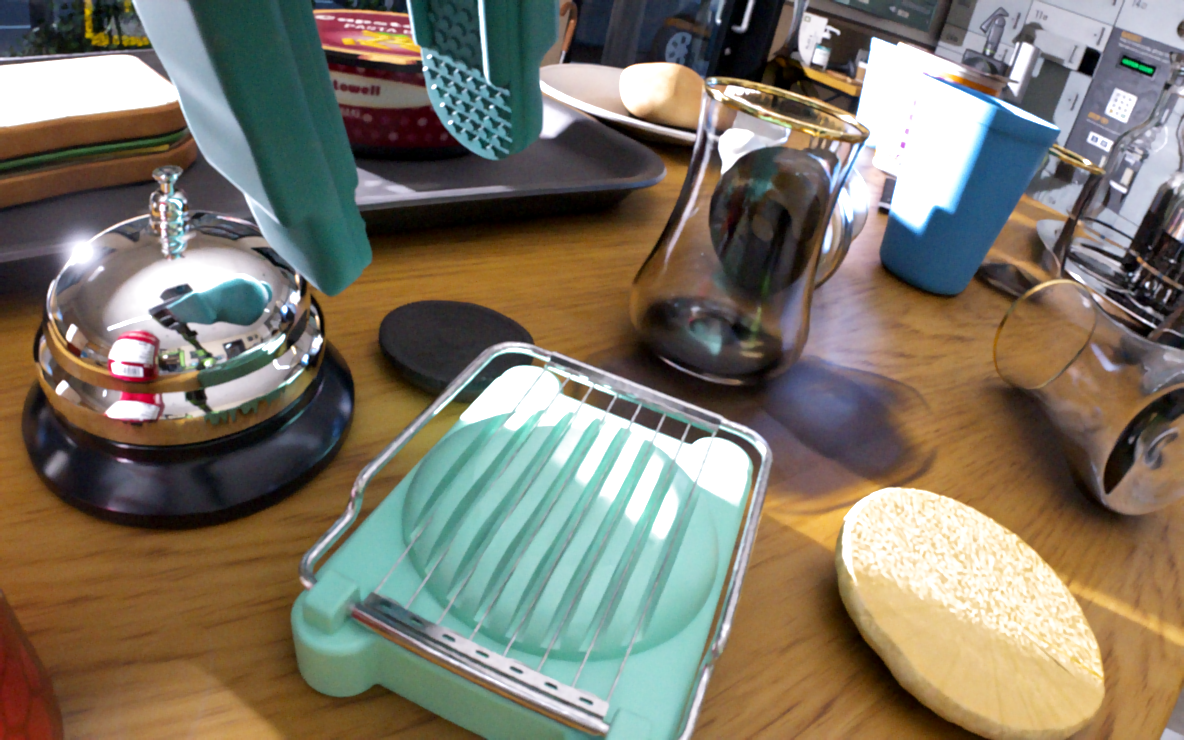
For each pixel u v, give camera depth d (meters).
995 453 0.224
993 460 0.220
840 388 0.238
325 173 0.107
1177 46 2.445
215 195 0.257
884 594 0.142
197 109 0.101
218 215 0.152
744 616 0.147
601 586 0.115
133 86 0.260
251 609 0.121
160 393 0.125
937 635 0.135
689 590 0.122
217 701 0.104
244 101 0.087
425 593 0.117
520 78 0.135
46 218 0.216
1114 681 0.143
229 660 0.111
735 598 0.117
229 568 0.128
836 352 0.261
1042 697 0.126
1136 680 0.144
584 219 0.318
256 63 0.084
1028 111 3.092
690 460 0.164
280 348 0.143
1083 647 0.141
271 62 0.086
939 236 0.317
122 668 0.103
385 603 0.110
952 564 0.156
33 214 0.217
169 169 0.132
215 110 0.094
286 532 0.139
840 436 0.212
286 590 0.127
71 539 0.121
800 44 2.899
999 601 0.148
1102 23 2.686
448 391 0.150
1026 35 2.993
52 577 0.112
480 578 0.113
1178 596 0.174
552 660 0.111
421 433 0.175
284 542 0.137
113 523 0.128
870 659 0.141
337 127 0.105
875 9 2.688
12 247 0.164
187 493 0.131
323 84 0.097
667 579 0.121
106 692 0.098
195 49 0.081
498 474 0.139
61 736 0.078
